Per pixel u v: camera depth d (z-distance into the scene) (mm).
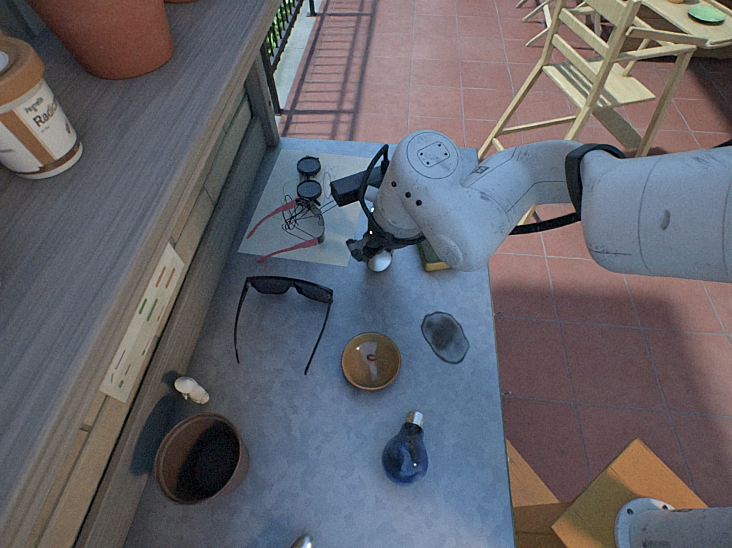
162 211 216
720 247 214
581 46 2763
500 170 392
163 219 217
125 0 246
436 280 682
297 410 560
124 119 258
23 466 144
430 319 640
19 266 193
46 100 206
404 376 587
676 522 484
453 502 496
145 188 222
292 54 2715
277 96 2273
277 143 879
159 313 535
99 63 271
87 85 280
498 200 378
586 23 2923
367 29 2909
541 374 1451
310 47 2767
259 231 744
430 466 519
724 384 1428
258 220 759
